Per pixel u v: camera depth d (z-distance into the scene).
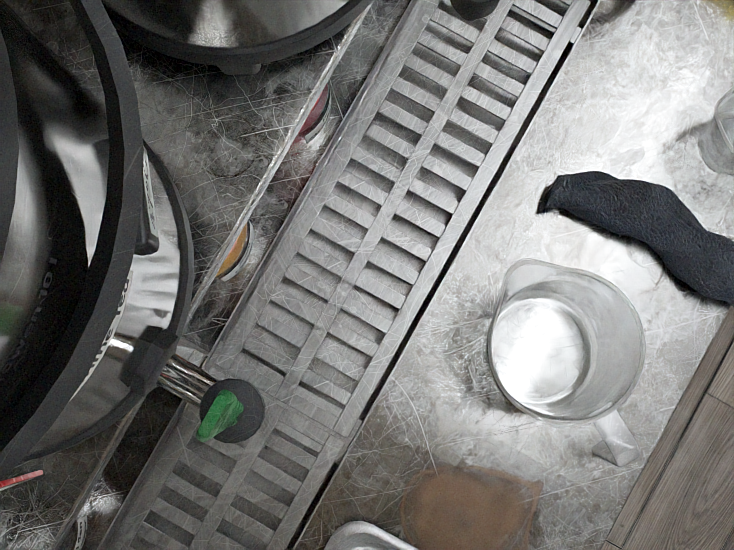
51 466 0.746
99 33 0.417
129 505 0.930
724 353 1.743
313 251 0.926
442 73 0.939
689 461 1.728
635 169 0.959
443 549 0.931
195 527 0.906
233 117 0.766
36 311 0.402
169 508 0.907
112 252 0.437
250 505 0.932
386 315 0.946
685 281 0.930
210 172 0.763
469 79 0.939
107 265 0.439
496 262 0.952
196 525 0.906
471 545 0.931
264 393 0.919
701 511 1.721
